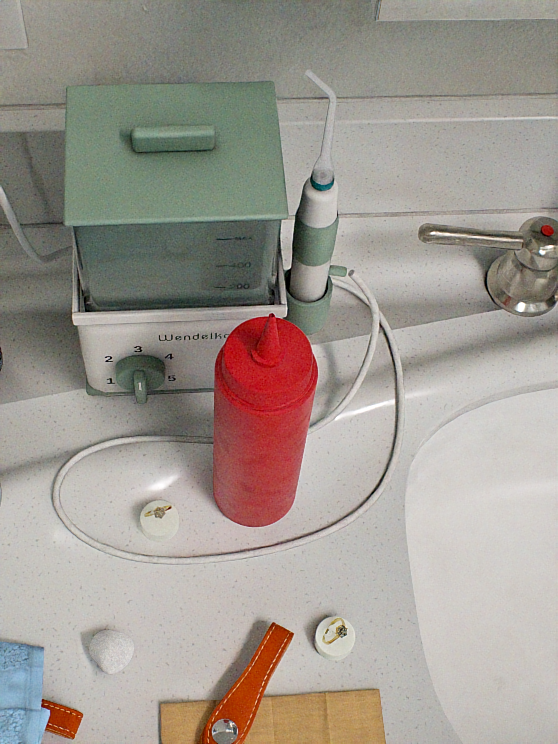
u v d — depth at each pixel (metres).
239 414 0.564
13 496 0.694
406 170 0.779
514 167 0.785
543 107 0.747
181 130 0.582
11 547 0.678
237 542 0.687
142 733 0.627
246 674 0.633
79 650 0.649
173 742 0.622
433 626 0.832
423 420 0.737
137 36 0.679
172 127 0.582
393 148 0.757
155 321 0.646
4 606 0.659
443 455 0.829
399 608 0.672
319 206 0.598
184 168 0.588
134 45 0.686
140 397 0.685
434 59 0.716
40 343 0.750
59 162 0.742
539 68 0.731
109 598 0.665
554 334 0.776
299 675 0.648
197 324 0.656
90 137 0.595
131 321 0.644
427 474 0.835
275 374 0.551
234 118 0.607
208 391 0.727
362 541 0.692
